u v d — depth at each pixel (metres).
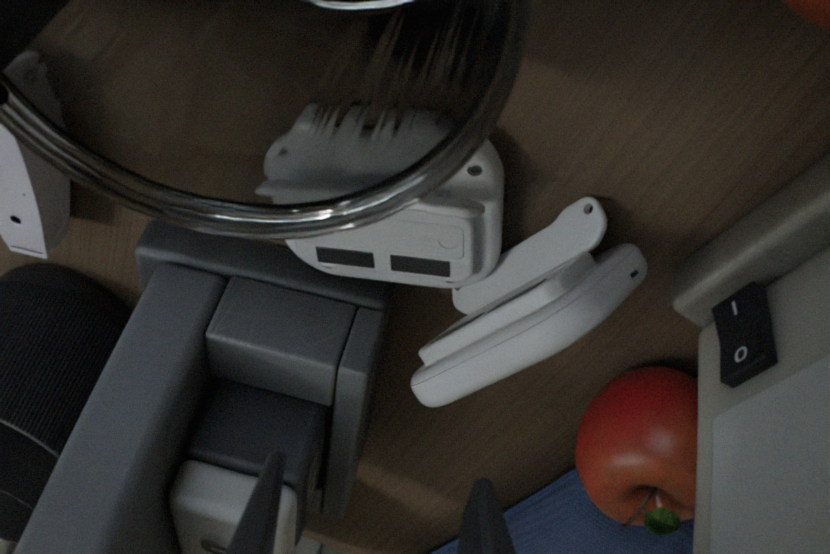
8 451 0.315
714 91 0.216
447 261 0.273
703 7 0.197
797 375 0.207
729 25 0.198
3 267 0.375
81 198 0.322
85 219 0.332
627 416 0.289
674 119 0.227
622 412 0.291
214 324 0.291
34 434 0.321
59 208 0.306
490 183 0.249
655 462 0.280
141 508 0.266
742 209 0.245
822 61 0.198
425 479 0.434
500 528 0.145
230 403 0.306
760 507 0.199
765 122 0.218
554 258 0.266
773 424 0.208
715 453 0.225
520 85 0.233
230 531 0.289
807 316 0.215
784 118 0.215
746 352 0.225
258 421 0.303
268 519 0.140
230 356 0.295
